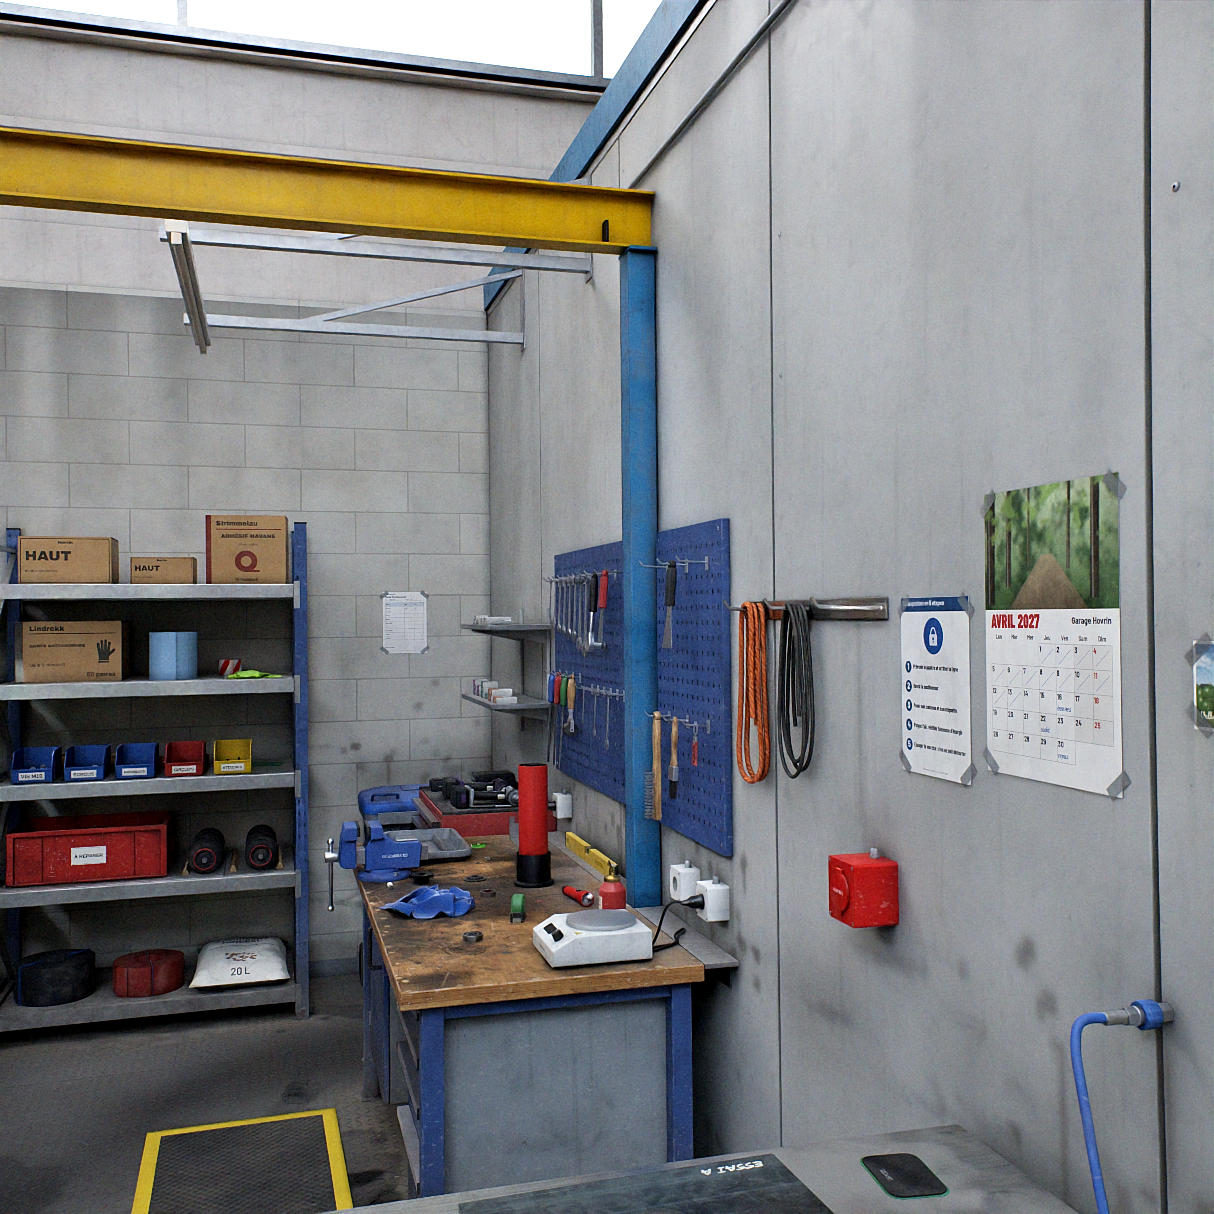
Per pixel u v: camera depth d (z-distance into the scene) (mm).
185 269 3827
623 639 3669
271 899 5677
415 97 6023
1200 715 1434
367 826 3730
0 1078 4548
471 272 6079
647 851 3377
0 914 5368
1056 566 1690
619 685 3714
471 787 4949
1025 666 1759
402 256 3917
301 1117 4117
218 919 5613
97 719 5482
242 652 5654
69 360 5468
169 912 5556
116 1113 4204
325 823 5747
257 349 5688
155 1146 3916
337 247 3862
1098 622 1606
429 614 5892
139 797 5526
